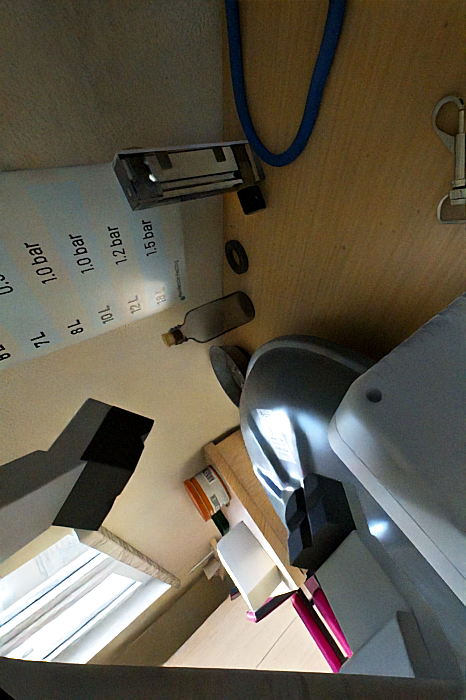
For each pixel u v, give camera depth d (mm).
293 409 221
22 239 241
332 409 197
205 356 515
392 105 169
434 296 197
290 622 2195
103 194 257
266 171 264
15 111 200
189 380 529
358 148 193
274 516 700
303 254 273
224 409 702
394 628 66
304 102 209
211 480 725
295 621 2204
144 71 228
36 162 221
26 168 220
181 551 1381
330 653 1391
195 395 575
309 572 1172
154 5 211
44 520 59
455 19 137
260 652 2077
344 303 260
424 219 181
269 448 281
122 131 242
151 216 296
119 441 65
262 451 285
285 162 233
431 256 187
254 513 692
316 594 1128
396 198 189
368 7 159
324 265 259
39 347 307
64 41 195
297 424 220
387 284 220
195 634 2066
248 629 2131
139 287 338
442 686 54
